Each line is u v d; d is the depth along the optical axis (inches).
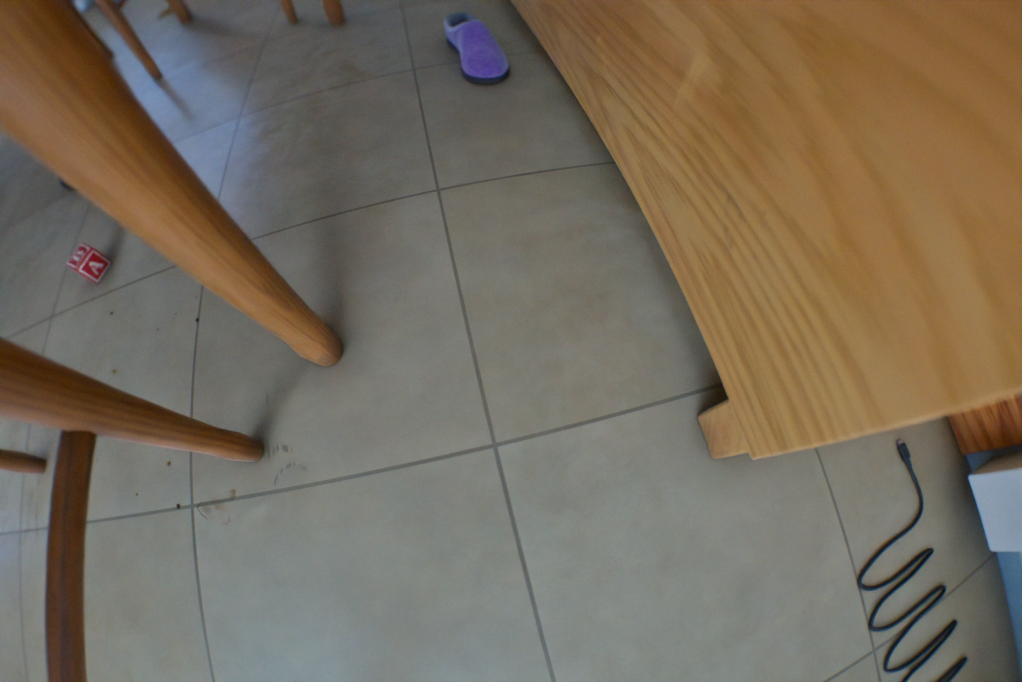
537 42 21.49
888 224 4.49
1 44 2.04
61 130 3.25
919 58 3.09
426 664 10.09
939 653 9.14
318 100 19.48
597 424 12.75
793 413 7.64
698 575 10.96
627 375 13.35
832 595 10.42
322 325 11.87
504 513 11.76
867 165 4.52
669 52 8.21
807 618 10.22
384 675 9.93
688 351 13.67
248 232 15.86
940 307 3.97
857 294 5.42
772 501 11.70
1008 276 2.93
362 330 13.99
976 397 3.61
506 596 10.87
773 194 6.73
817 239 5.98
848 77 4.23
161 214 5.35
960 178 3.21
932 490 11.48
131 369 13.46
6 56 2.16
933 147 3.42
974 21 2.24
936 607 9.82
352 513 11.71
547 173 16.77
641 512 11.72
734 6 5.69
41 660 8.82
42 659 8.84
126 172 4.41
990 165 2.78
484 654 10.23
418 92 19.34
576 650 10.25
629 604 10.72
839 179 5.12
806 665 9.64
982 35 2.24
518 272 14.83
